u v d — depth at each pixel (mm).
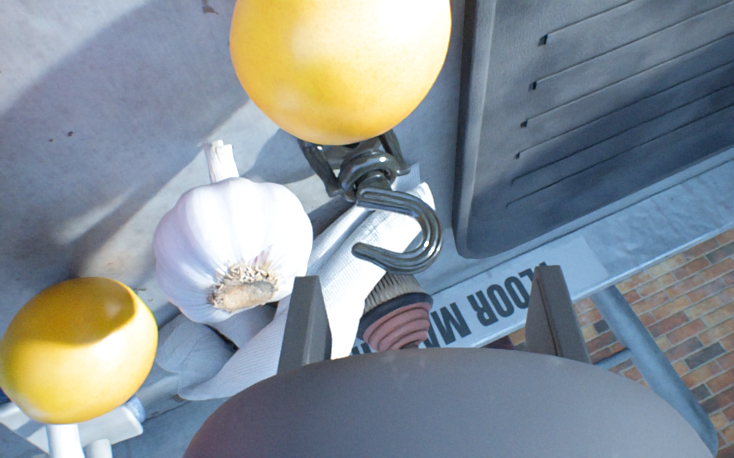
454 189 327
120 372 232
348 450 53
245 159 241
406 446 52
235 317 322
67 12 157
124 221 241
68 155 199
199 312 188
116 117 194
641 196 510
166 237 179
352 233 284
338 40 134
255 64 144
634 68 305
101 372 225
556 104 302
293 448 56
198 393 319
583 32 258
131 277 278
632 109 342
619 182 421
